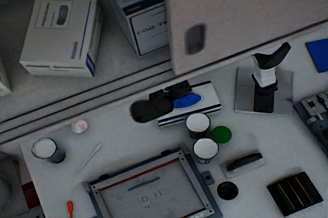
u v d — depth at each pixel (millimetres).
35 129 700
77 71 711
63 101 718
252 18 622
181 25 558
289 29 718
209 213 1305
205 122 1355
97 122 1516
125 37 761
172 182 1371
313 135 1419
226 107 1502
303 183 1354
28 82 738
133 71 731
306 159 1405
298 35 745
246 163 1335
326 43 1565
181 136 1470
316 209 1337
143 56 742
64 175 1445
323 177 1376
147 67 728
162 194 1357
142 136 1481
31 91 730
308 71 1535
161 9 623
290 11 651
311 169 1390
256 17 624
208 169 1416
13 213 1548
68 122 711
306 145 1424
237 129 1465
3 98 729
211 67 728
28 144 1501
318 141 1403
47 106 716
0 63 740
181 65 683
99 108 707
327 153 1381
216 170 1412
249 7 585
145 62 737
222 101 1512
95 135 1496
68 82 732
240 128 1466
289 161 1406
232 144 1445
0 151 1555
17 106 720
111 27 772
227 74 1555
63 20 714
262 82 1325
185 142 1460
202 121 1357
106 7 791
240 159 1332
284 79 1519
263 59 1123
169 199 1349
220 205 1365
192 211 1328
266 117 1475
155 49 735
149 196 1358
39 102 720
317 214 1331
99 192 1358
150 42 704
